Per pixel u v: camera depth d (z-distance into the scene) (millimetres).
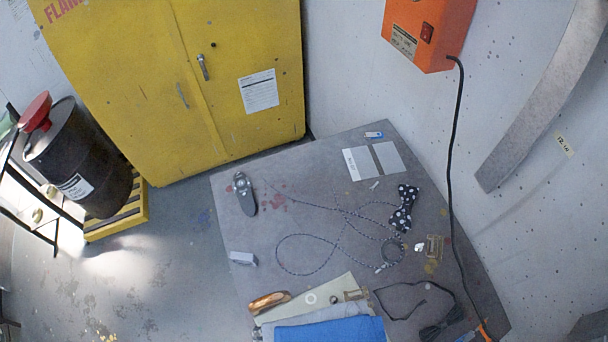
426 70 410
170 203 1569
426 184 602
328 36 933
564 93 194
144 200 1524
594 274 187
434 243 505
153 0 690
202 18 843
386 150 661
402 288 474
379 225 553
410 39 411
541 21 201
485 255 489
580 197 222
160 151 1304
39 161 821
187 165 1483
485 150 425
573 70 166
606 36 100
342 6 736
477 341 386
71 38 610
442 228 537
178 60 947
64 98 1031
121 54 794
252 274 507
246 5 871
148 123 1127
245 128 1437
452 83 452
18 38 624
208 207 1545
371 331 424
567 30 148
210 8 822
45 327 997
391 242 523
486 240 478
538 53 234
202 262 1356
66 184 1022
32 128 764
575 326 195
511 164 332
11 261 1227
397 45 455
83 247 1386
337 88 1052
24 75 812
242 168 652
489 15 290
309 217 572
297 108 1464
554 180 274
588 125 185
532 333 330
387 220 558
